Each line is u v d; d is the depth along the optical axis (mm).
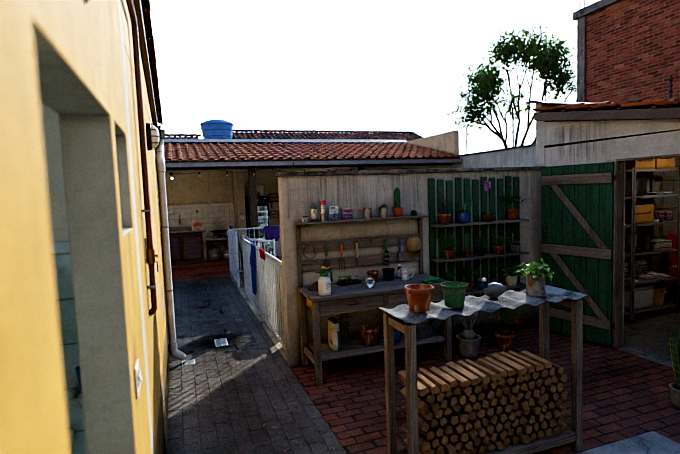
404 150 12693
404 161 11176
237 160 9954
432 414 2750
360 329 4654
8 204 536
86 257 1496
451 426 2802
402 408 2950
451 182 5327
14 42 595
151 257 2557
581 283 5245
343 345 4708
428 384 2746
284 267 4760
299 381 4437
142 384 1959
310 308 4594
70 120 1457
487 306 2876
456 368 2975
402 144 14166
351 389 4214
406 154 11710
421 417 2860
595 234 5056
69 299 2002
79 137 1468
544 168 5536
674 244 6562
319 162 10450
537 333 5592
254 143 13123
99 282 1513
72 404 2032
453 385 2786
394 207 5084
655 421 3461
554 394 3054
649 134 4497
